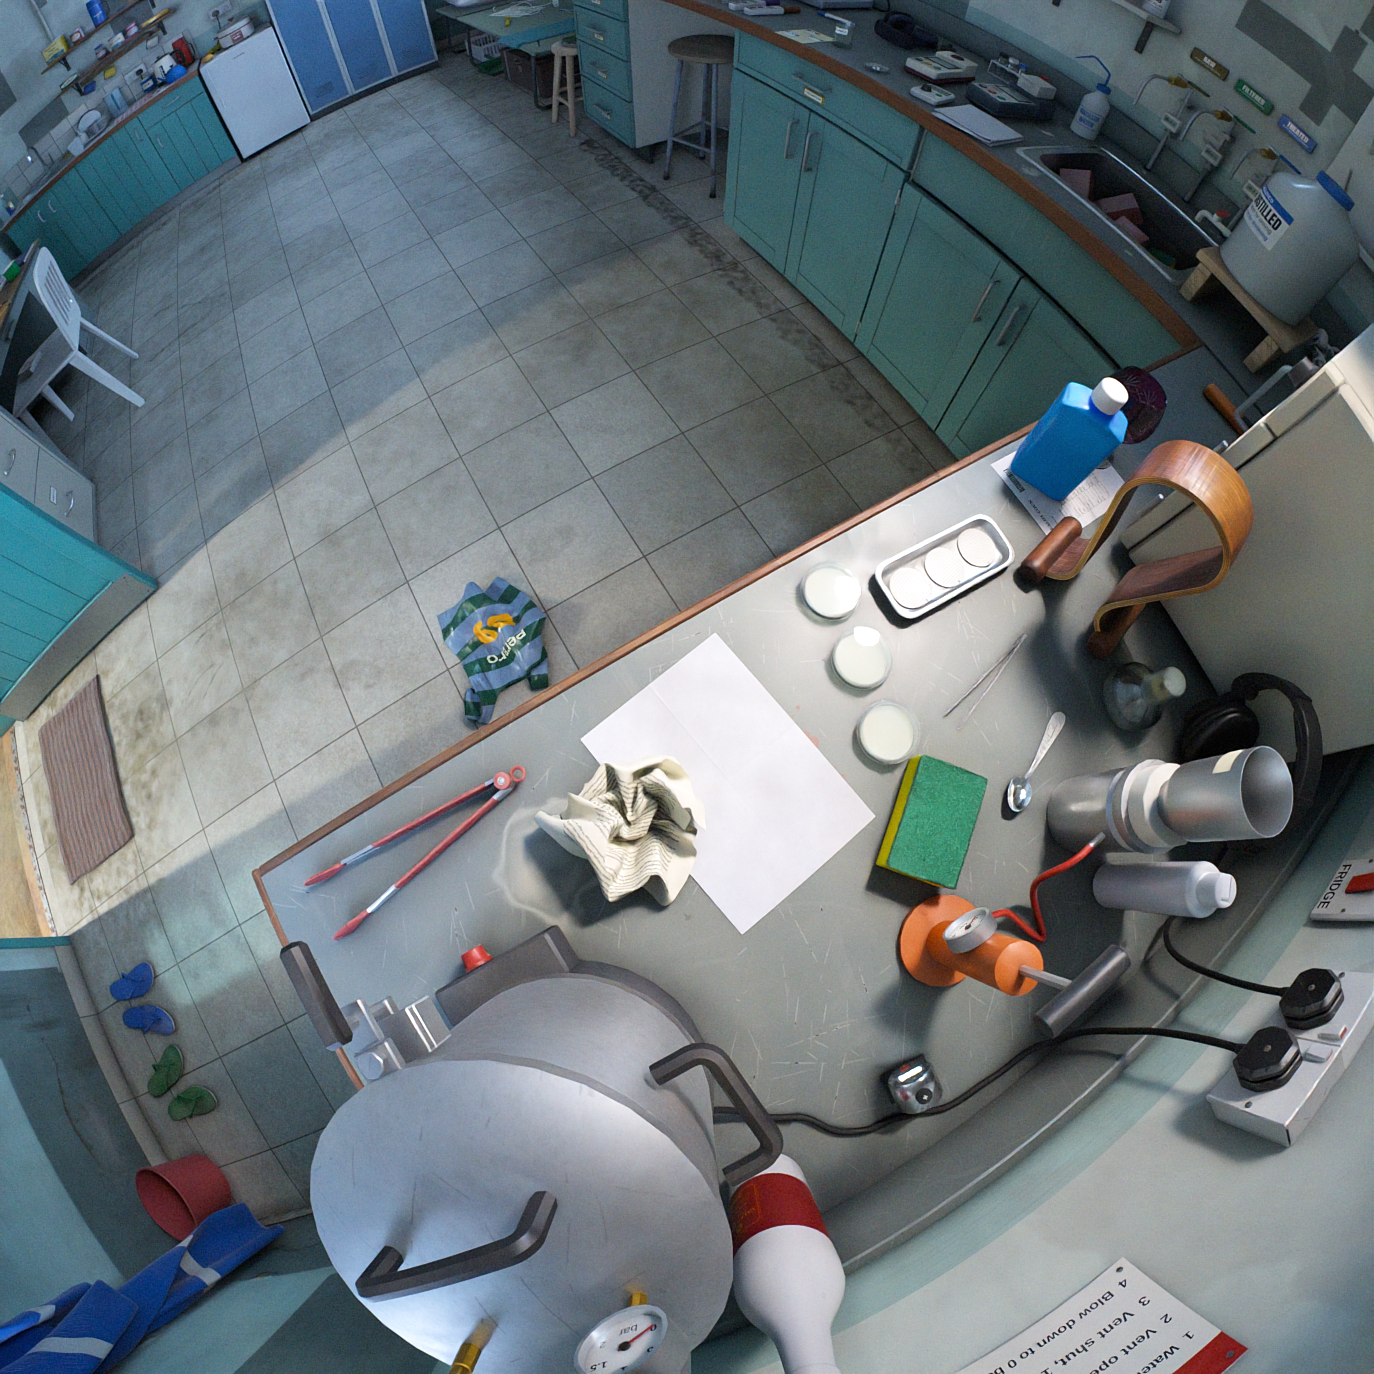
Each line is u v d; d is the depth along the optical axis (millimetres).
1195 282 743
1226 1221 196
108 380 1572
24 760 1405
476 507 1633
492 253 1918
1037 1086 462
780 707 583
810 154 1286
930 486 649
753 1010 513
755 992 518
